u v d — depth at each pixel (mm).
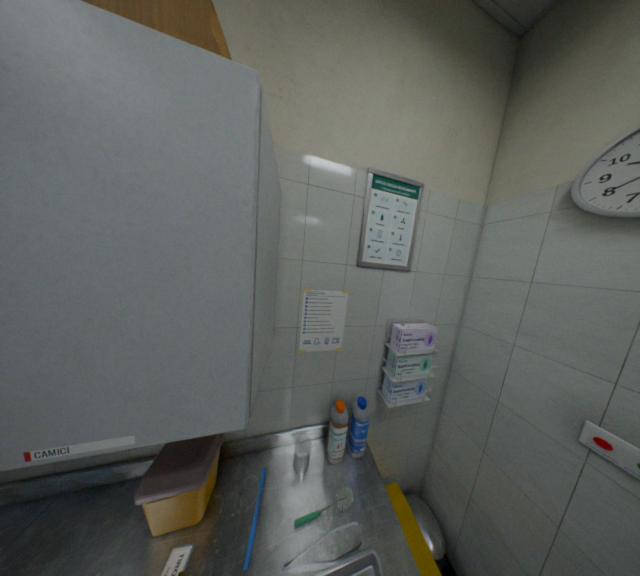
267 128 245
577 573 435
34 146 149
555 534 476
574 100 500
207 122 179
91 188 163
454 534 748
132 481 492
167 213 182
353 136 527
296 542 411
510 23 600
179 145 176
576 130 493
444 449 827
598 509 414
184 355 209
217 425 236
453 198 671
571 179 496
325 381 645
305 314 576
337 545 411
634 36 411
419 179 616
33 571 345
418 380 678
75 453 195
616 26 437
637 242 391
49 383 178
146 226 179
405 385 662
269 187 294
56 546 376
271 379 583
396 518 465
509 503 578
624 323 400
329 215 544
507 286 629
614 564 388
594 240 450
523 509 543
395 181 583
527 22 595
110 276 178
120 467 484
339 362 649
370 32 492
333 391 664
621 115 423
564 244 501
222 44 286
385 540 425
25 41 139
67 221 162
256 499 479
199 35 229
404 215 615
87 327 179
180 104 171
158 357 202
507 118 665
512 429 586
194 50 167
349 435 631
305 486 516
